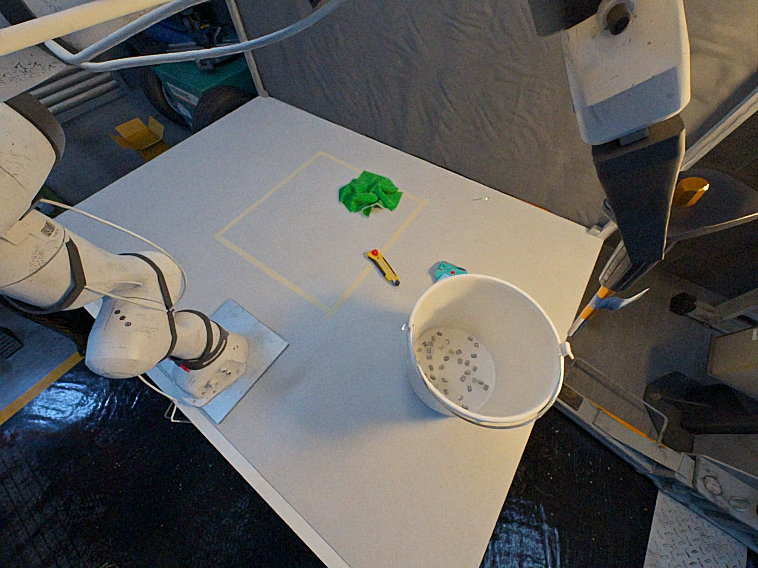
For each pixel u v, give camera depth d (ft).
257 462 2.254
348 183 3.878
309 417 2.411
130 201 3.812
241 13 4.158
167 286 1.740
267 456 2.273
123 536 3.873
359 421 2.386
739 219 0.587
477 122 3.276
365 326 2.820
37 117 0.896
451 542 1.984
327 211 3.632
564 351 1.681
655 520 3.821
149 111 9.403
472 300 2.292
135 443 4.443
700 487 3.407
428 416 2.393
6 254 1.016
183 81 6.229
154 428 4.545
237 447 2.310
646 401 4.523
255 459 2.265
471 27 2.662
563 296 2.937
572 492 4.002
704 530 3.717
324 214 3.607
